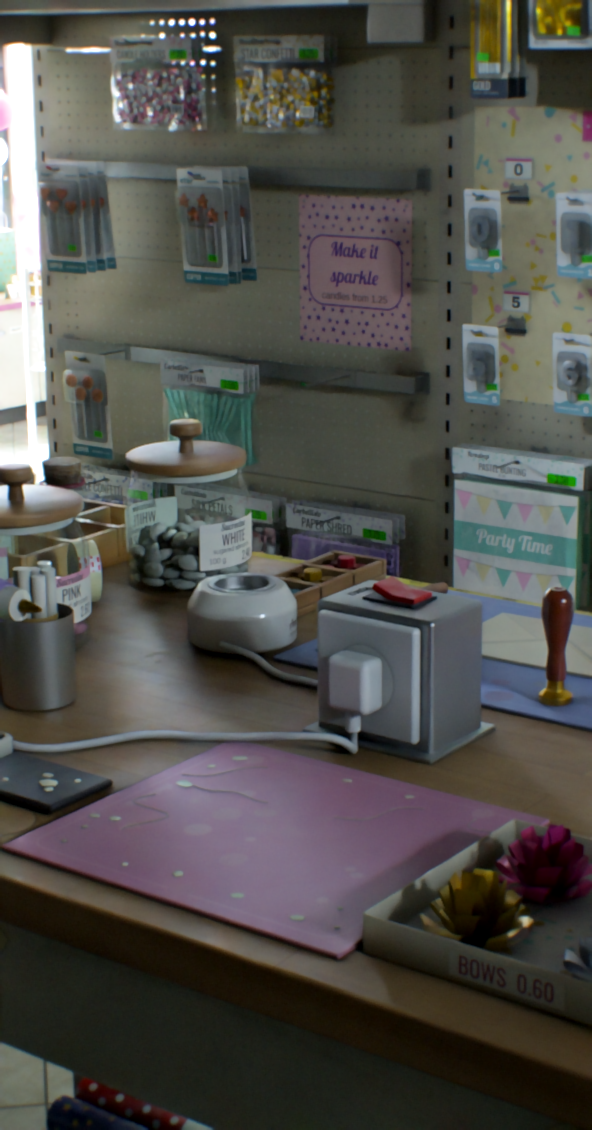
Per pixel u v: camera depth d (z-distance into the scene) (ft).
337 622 4.494
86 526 6.204
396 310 11.516
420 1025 3.286
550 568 10.953
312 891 3.746
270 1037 3.690
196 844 3.971
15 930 4.072
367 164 11.656
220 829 4.045
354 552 11.756
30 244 24.724
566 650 5.164
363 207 11.500
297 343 12.013
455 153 11.048
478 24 10.388
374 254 11.525
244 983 3.516
